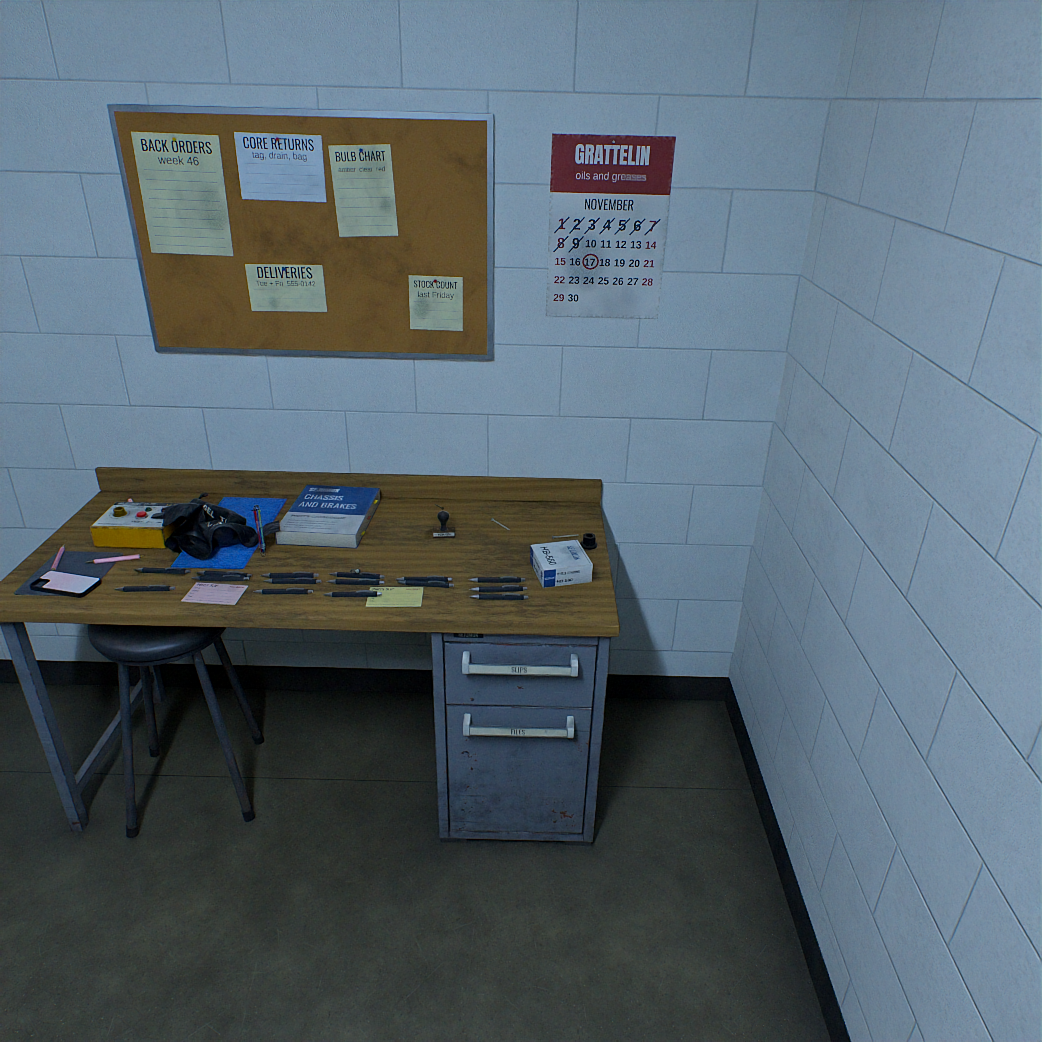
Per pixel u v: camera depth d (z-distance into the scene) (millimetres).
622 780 2409
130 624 1824
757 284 2092
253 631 2629
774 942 1955
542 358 2191
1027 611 1112
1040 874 1071
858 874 1640
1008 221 1179
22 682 1957
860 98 1726
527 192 1994
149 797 2311
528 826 2157
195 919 1975
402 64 1868
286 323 2134
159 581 1933
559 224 2025
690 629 2605
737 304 2117
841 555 1768
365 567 2011
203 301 2110
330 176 1964
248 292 2097
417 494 2355
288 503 2314
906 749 1450
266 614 1821
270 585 1928
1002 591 1171
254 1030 1745
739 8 1809
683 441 2299
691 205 2004
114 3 1818
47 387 2246
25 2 1819
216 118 1907
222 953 1899
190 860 2126
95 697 2685
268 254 2052
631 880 2101
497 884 2081
